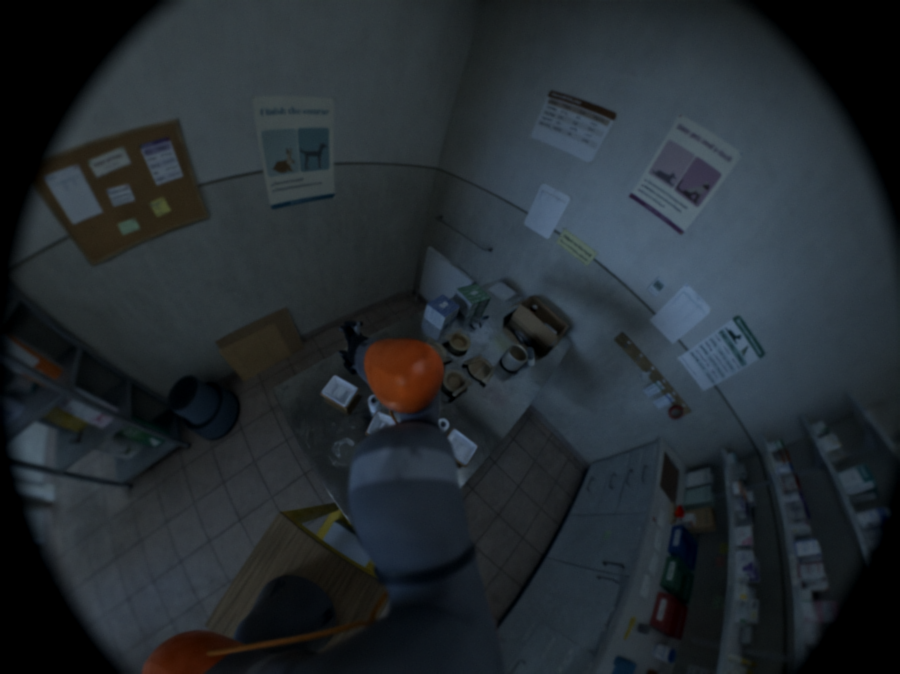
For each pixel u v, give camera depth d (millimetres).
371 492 165
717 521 622
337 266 1493
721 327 672
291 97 482
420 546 148
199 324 852
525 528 1367
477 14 484
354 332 470
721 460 824
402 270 2106
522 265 1403
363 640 76
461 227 1582
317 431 632
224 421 1025
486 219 1399
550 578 951
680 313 820
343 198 1120
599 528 1025
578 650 431
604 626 464
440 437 239
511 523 1370
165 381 778
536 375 1090
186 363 879
